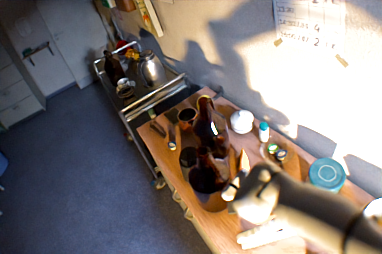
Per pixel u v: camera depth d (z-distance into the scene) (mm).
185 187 704
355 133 421
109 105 2968
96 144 2358
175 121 1012
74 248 1325
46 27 3501
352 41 361
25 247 1394
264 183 285
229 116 918
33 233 1514
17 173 2303
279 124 738
